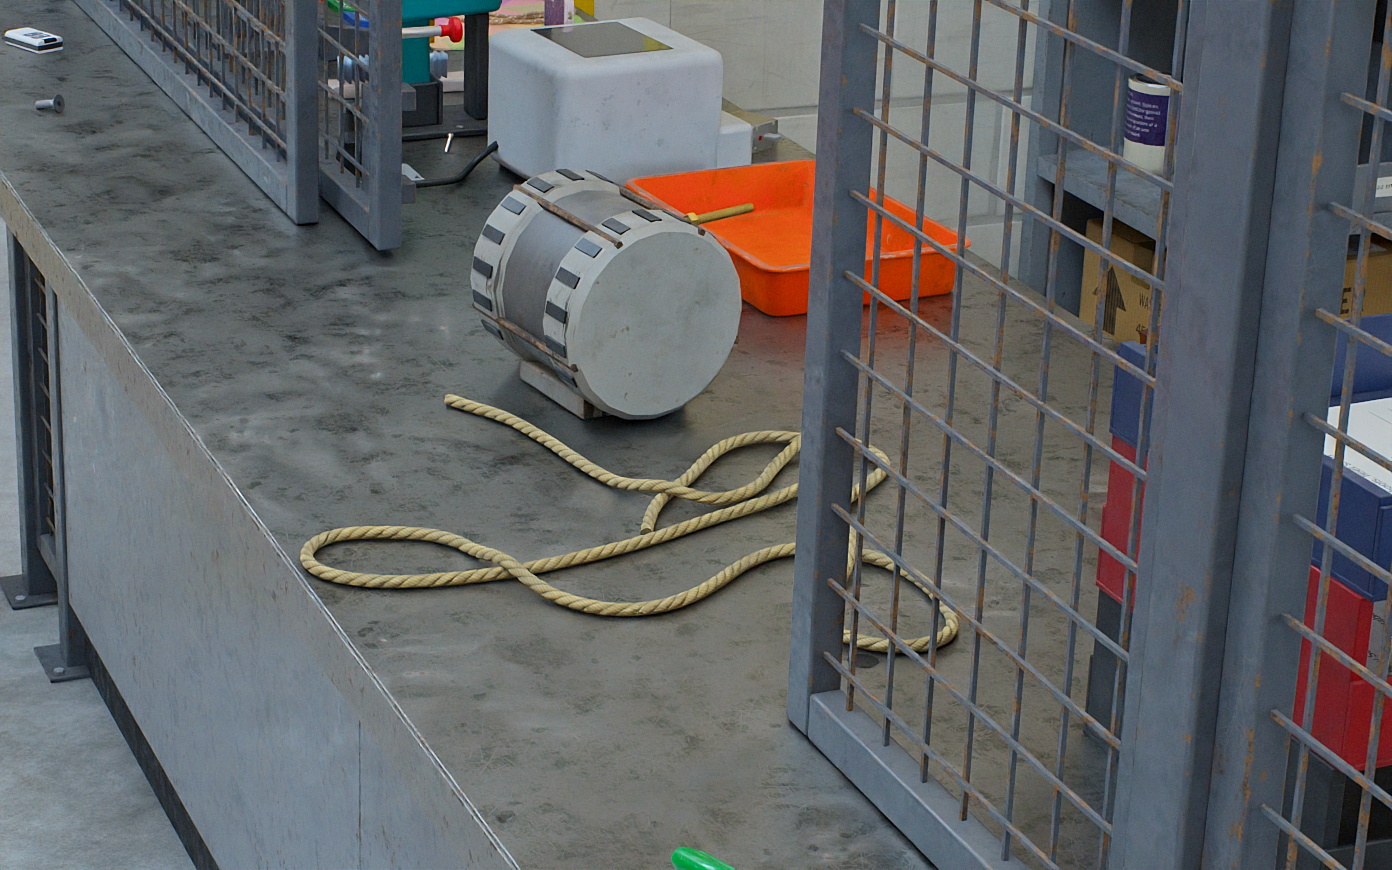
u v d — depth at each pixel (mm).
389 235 2802
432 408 2452
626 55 2984
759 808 1839
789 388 2527
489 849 1799
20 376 4237
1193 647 1462
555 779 1864
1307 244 1362
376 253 2823
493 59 3056
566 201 2458
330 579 2123
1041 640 2080
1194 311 1429
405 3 3145
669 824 1816
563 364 2391
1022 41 1602
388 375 2520
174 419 2430
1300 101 1353
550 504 2273
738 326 2454
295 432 2391
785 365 2579
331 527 2217
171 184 3004
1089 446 1585
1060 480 2357
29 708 4033
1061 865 1788
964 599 2140
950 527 2261
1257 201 1381
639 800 1843
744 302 2731
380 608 2089
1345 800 1869
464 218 2935
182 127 3198
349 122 3011
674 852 1759
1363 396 1937
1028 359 2616
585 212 2432
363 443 2375
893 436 2432
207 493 2354
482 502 2272
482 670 2004
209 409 2431
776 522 2257
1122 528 1873
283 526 2215
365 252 2825
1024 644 1675
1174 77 1468
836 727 1882
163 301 2673
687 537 2225
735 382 2535
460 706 1953
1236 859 1472
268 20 3108
